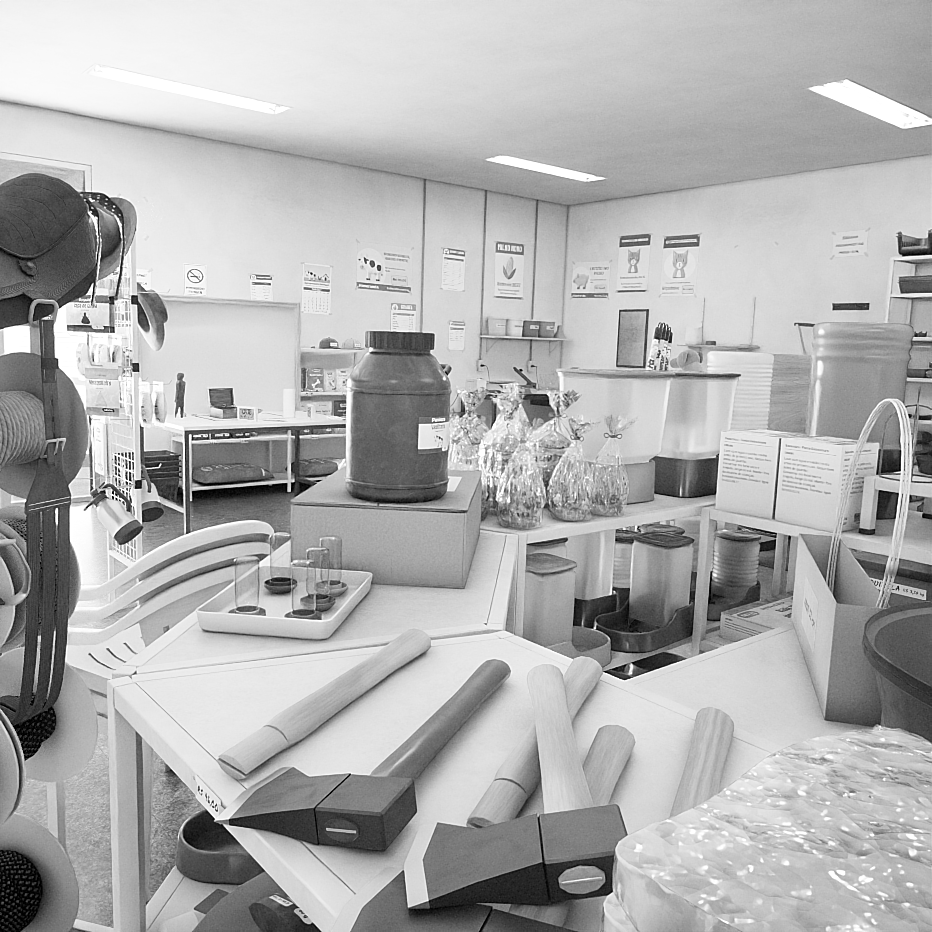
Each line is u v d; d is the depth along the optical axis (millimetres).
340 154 7434
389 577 1395
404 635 1080
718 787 754
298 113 6124
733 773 811
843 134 6203
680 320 8635
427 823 709
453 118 6120
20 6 4268
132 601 1908
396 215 8265
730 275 8160
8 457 1584
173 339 6226
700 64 4793
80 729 1749
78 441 1658
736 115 5799
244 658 1058
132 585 4574
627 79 5103
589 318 9577
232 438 7096
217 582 1997
